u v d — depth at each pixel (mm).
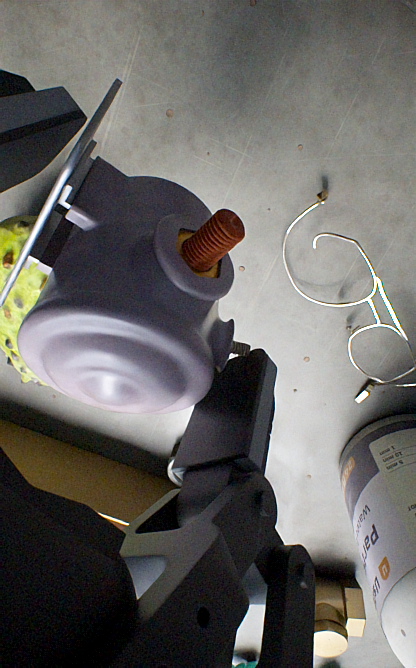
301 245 216
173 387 91
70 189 87
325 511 285
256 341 241
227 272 89
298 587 76
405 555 165
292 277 224
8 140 58
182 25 184
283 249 212
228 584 54
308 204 208
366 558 194
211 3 179
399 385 229
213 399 103
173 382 89
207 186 210
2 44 194
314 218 210
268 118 195
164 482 284
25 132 62
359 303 225
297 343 238
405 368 237
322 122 193
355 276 219
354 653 343
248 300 231
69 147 210
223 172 207
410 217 205
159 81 194
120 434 278
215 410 99
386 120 189
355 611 278
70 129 77
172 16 183
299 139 197
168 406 101
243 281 227
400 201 202
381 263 215
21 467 251
